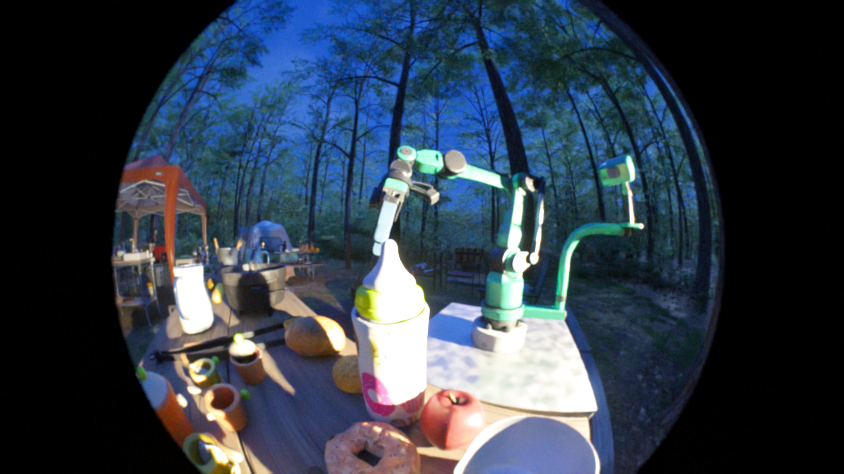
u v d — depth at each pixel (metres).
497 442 0.071
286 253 3.647
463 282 4.116
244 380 0.125
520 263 0.353
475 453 0.062
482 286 3.842
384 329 0.127
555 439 0.051
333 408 0.153
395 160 0.299
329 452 0.074
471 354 0.349
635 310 1.275
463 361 0.326
